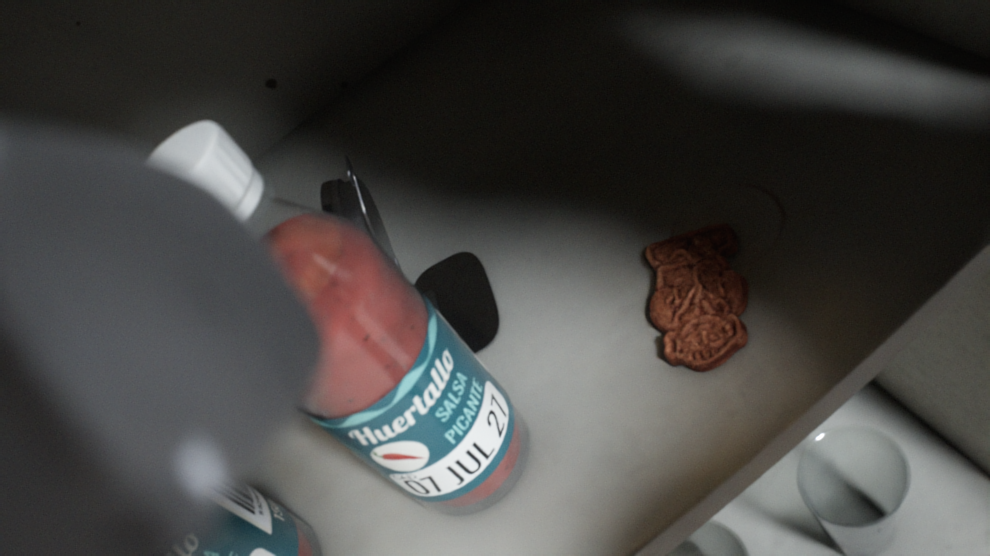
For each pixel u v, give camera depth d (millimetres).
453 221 359
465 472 232
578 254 311
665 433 243
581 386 270
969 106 270
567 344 284
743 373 245
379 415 203
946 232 242
